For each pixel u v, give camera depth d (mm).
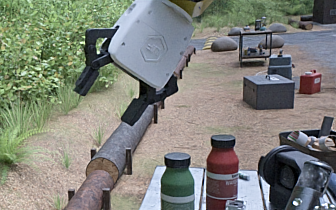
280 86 4983
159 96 658
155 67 621
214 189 1104
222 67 8509
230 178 1082
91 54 617
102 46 643
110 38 642
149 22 601
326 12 15942
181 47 622
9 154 2993
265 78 5321
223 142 1072
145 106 649
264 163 1135
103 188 2917
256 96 5077
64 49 5699
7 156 3265
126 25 603
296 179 1066
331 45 10145
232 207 1042
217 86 6711
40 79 5183
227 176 1081
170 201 993
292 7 20436
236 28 15120
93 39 614
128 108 674
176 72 7413
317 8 17016
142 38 605
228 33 15294
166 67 625
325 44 10432
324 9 15943
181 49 623
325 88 5860
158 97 658
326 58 8348
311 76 5548
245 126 4509
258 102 5080
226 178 1083
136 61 612
